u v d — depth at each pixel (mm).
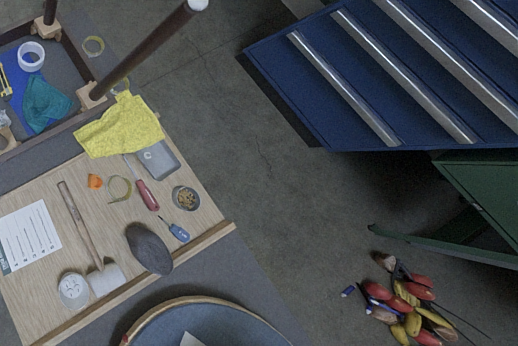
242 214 1099
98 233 578
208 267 551
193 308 481
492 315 993
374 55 823
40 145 628
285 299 1008
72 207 568
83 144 609
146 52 326
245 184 1135
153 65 1304
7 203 596
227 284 542
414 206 1108
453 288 1019
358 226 1085
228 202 1113
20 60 640
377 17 794
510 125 658
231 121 1218
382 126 891
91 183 573
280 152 1176
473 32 657
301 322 986
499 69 648
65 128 561
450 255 1053
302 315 993
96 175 578
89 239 547
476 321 987
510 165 689
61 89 670
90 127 636
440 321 924
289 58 1068
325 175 1146
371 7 796
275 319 524
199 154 1173
